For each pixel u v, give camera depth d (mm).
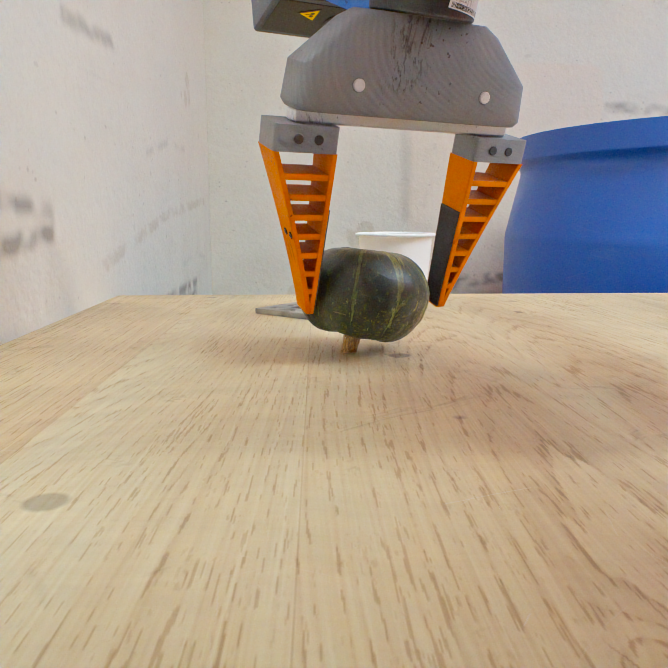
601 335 442
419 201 1274
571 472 210
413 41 304
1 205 432
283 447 233
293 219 323
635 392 303
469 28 313
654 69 1244
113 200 669
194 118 1116
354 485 201
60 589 146
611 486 200
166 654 124
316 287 347
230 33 1214
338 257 357
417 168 1264
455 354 384
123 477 207
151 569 154
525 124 1255
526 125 1255
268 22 413
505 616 136
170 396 298
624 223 749
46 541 167
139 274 765
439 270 380
